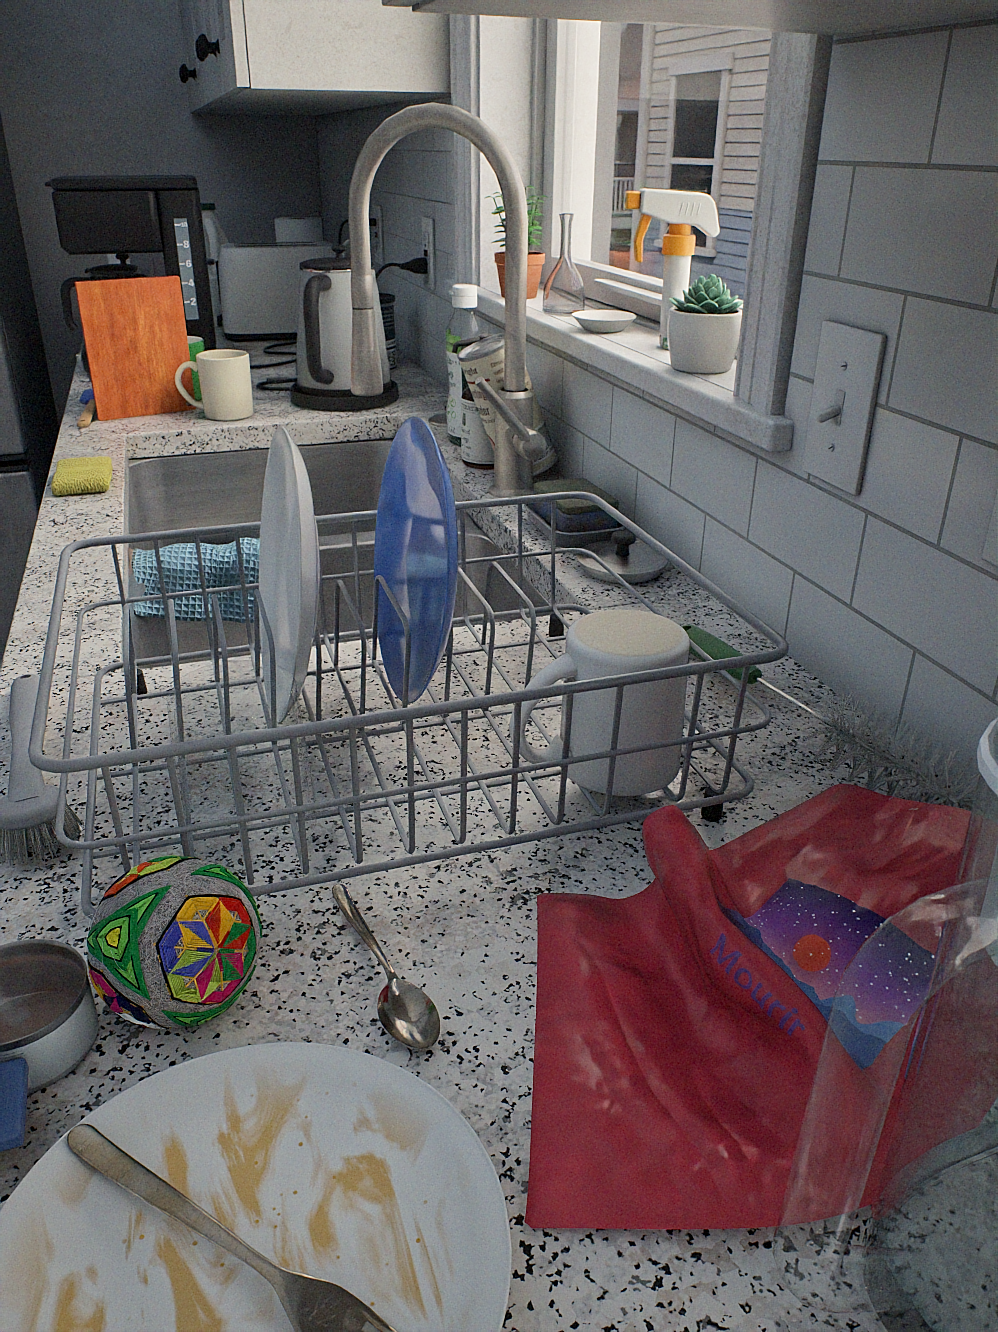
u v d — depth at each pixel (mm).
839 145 698
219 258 2119
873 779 659
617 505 1066
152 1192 388
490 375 1200
